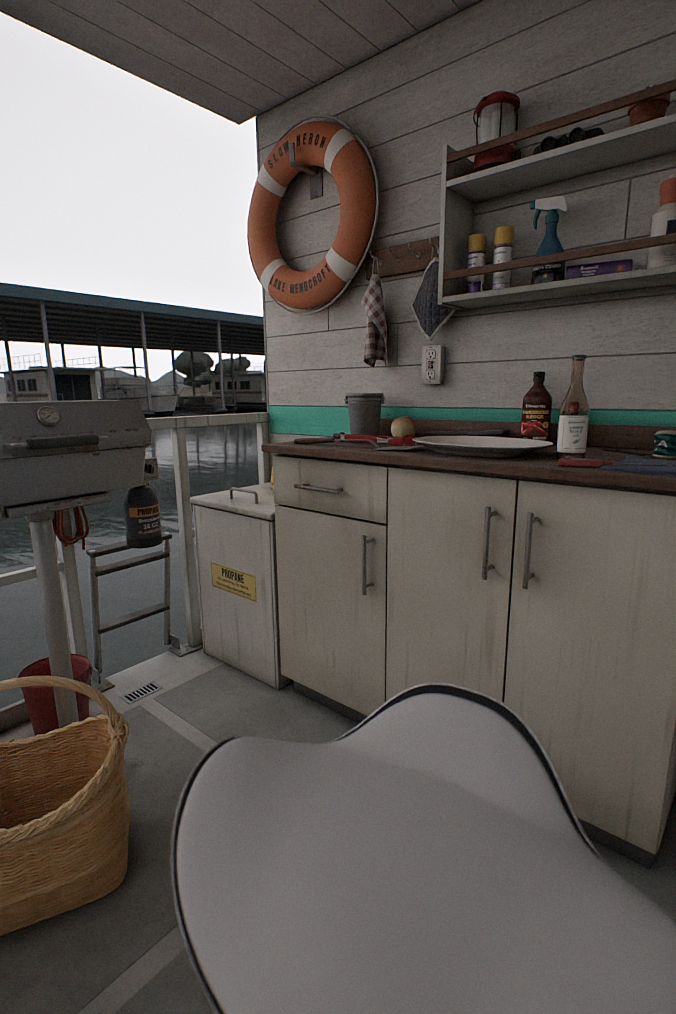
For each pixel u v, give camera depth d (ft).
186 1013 2.929
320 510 5.057
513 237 4.725
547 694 3.871
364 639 4.976
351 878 1.517
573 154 4.080
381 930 1.375
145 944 3.299
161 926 3.409
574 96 4.433
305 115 6.244
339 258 5.862
